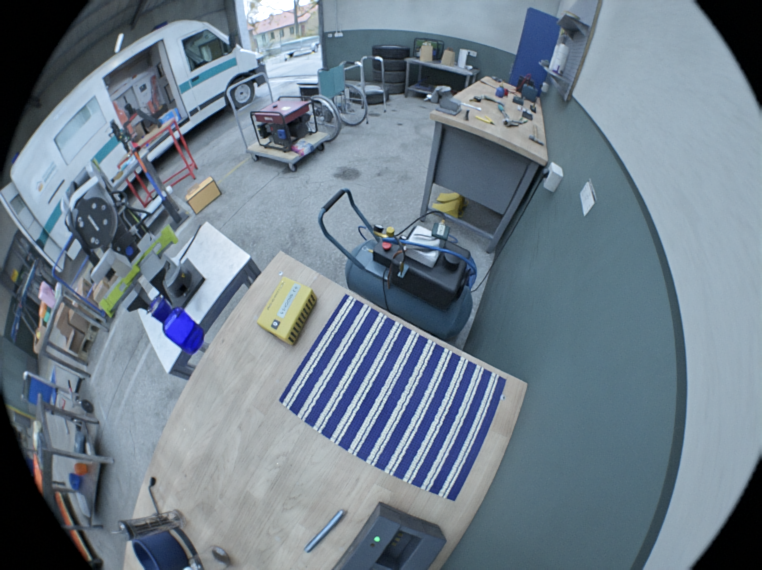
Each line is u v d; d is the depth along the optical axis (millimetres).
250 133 2768
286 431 370
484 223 1883
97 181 100
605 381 209
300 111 1811
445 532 279
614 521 69
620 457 119
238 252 592
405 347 467
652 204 190
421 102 3354
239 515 256
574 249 456
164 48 1190
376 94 3028
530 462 271
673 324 120
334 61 3815
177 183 2220
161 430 882
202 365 411
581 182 496
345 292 525
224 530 224
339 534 272
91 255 107
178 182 2230
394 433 383
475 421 394
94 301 1036
